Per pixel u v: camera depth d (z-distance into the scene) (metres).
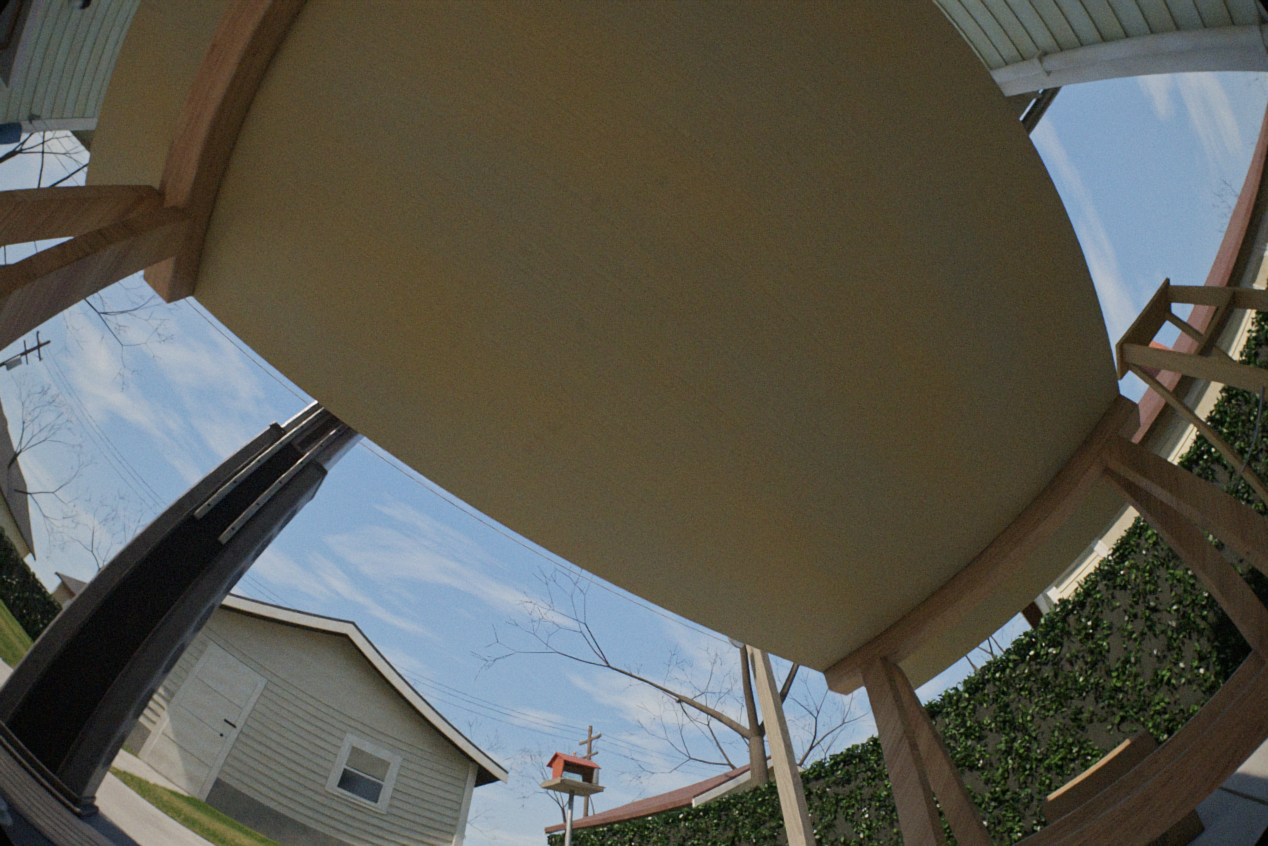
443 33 0.240
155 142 0.226
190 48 0.182
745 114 0.283
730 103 0.279
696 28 0.248
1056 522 0.452
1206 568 0.203
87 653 0.145
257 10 0.164
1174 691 0.779
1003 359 0.378
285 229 0.308
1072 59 0.635
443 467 0.434
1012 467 0.451
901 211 0.314
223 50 0.174
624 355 0.380
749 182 0.310
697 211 0.322
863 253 0.334
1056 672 1.625
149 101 0.196
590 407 0.403
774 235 0.330
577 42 0.254
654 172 0.308
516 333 0.369
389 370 0.381
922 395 0.400
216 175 0.258
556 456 0.428
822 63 0.257
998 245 0.320
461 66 0.257
